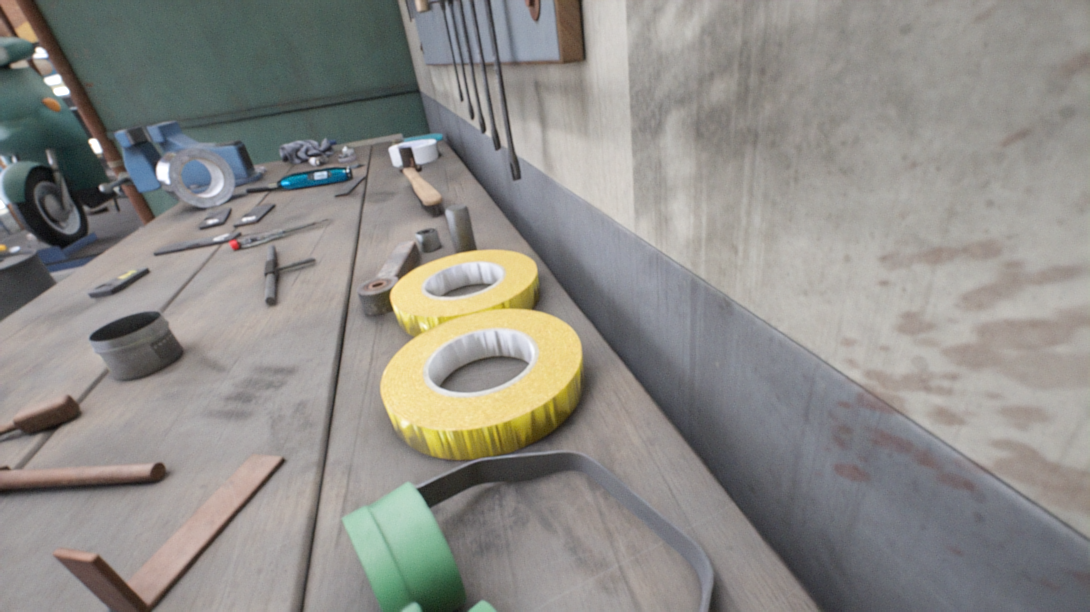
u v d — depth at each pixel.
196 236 0.839
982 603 0.152
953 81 0.122
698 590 0.209
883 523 0.183
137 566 0.258
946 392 0.145
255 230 0.823
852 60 0.147
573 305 0.446
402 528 0.191
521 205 0.692
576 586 0.218
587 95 0.354
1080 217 0.105
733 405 0.268
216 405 0.380
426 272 0.495
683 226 0.270
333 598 0.228
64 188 2.602
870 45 0.140
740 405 0.260
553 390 0.301
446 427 0.284
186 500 0.295
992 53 0.113
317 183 1.072
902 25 0.131
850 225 0.163
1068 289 0.111
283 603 0.229
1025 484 0.131
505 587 0.221
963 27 0.117
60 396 0.386
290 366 0.417
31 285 1.989
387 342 0.431
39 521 0.296
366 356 0.415
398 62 2.319
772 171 0.192
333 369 0.405
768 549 0.221
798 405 0.214
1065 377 0.116
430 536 0.191
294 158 1.394
